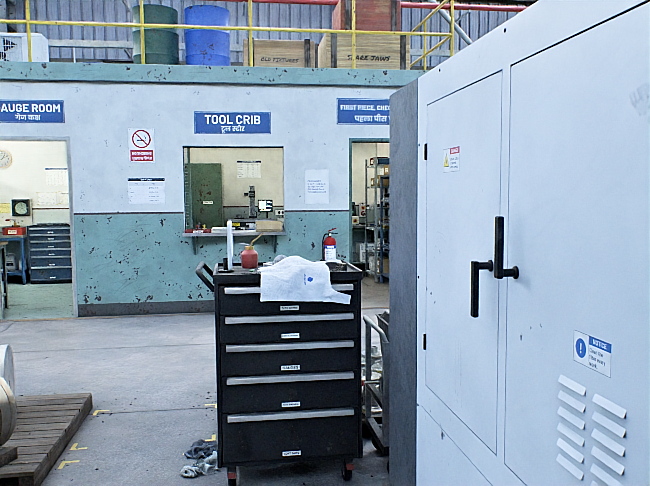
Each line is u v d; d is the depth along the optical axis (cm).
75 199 712.4
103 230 719.7
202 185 1030.9
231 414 282.7
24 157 1032.9
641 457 90.8
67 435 349.9
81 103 704.9
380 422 338.7
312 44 781.5
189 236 734.6
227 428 283.0
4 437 305.7
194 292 740.8
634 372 92.0
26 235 1001.8
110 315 728.7
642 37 88.7
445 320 175.4
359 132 753.9
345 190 757.3
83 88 703.9
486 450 148.1
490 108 141.7
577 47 105.5
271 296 274.2
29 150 1033.1
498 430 140.9
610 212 97.1
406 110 210.7
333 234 759.5
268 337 282.3
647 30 87.6
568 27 108.2
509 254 133.4
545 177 117.3
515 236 130.4
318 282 280.3
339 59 787.9
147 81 713.4
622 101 93.6
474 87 150.9
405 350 218.2
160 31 757.2
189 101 722.0
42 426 349.2
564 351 111.7
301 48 779.9
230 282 278.4
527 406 126.5
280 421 286.3
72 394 405.4
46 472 310.8
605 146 98.1
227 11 776.4
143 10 752.9
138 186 721.3
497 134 138.2
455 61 163.4
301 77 727.4
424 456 198.2
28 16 686.2
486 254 145.7
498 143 137.8
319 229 756.5
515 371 131.7
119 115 712.0
